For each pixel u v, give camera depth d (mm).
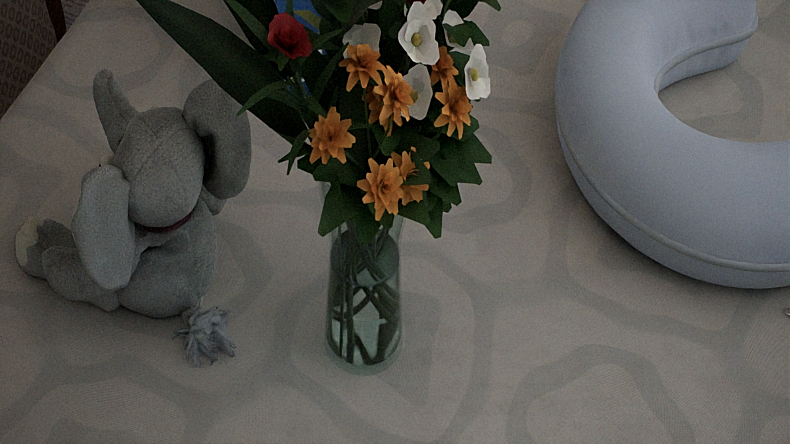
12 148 1728
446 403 1529
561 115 1724
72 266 1533
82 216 1429
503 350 1577
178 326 1579
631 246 1681
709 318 1617
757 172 1595
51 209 1679
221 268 1634
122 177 1458
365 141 1362
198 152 1490
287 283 1624
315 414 1513
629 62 1708
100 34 1871
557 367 1565
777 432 1523
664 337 1598
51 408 1504
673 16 1786
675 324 1610
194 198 1490
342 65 1303
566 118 1709
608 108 1661
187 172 1472
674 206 1596
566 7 1949
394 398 1530
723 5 1811
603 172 1646
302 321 1590
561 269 1654
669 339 1596
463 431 1507
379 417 1514
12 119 1753
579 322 1606
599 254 1671
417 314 1603
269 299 1608
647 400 1542
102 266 1455
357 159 1358
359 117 1357
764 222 1579
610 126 1649
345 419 1510
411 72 1340
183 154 1472
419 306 1611
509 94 1836
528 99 1832
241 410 1512
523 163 1759
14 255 1633
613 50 1716
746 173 1595
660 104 1675
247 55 1267
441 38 1424
